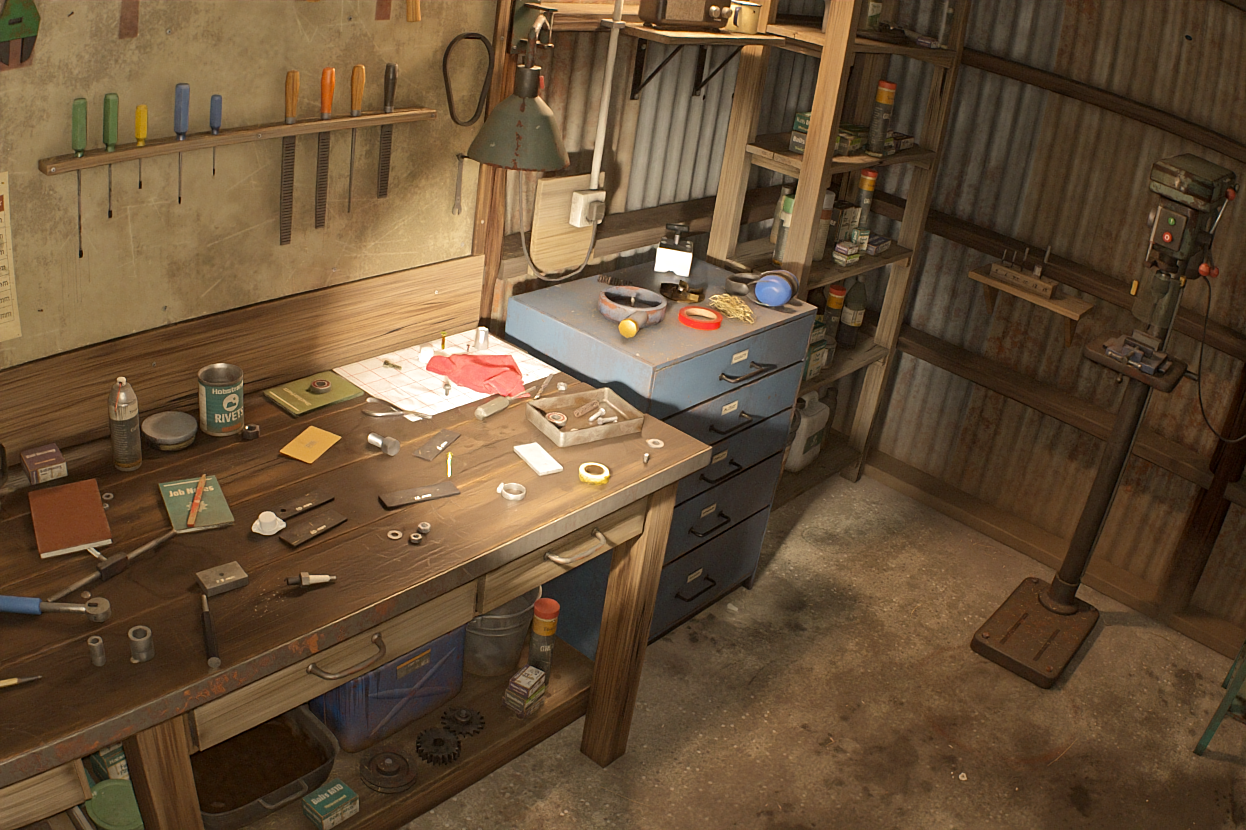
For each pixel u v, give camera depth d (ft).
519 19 7.351
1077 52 10.354
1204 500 10.168
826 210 10.392
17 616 4.442
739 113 9.738
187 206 5.925
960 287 12.077
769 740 8.607
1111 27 10.029
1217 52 9.246
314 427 6.492
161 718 4.241
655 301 8.552
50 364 5.560
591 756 8.140
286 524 5.558
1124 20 9.863
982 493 12.516
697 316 8.668
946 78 10.746
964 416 12.454
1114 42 10.065
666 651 9.532
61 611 4.483
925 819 7.882
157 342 6.105
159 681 4.301
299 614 4.906
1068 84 10.094
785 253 9.797
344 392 6.952
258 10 5.740
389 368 7.416
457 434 6.688
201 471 5.882
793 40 9.311
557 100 8.797
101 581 4.831
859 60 11.746
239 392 6.246
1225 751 8.668
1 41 4.454
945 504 12.362
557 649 8.271
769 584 10.698
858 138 10.104
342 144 6.624
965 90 11.380
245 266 6.420
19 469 5.548
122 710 4.085
